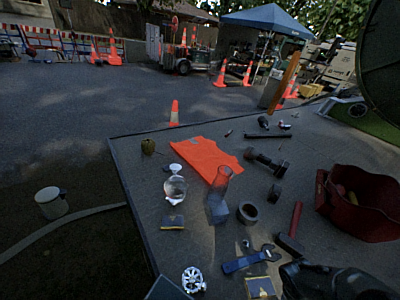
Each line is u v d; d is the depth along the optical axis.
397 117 1.715
